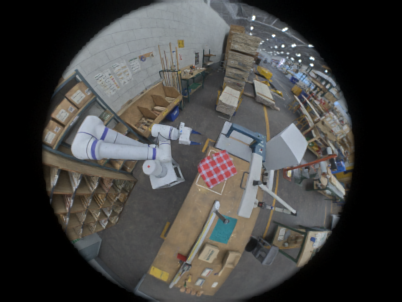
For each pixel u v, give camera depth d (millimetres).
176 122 2237
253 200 347
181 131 500
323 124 1149
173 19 632
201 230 591
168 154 579
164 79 1588
